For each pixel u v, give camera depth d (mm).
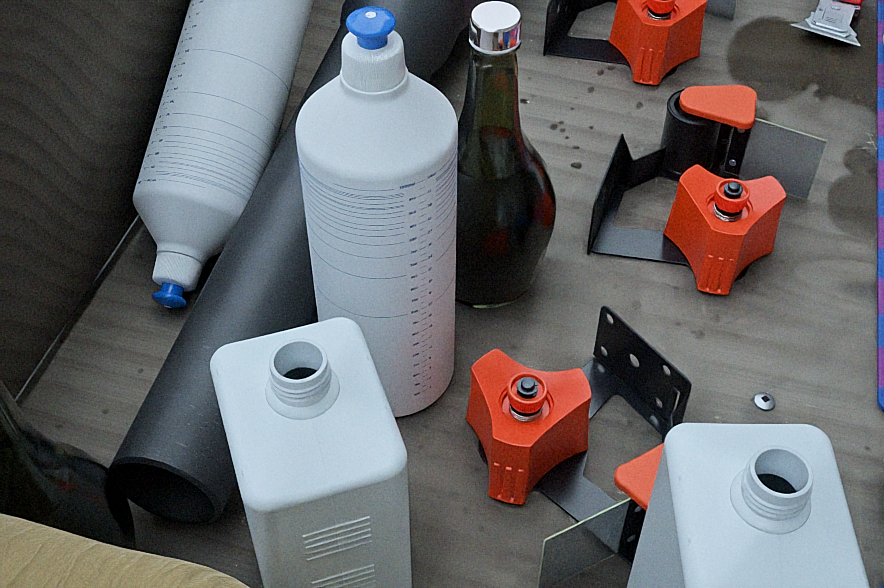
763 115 909
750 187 775
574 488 672
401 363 664
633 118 906
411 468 683
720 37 981
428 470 682
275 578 507
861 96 926
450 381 728
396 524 505
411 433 700
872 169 866
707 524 450
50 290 715
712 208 774
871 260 802
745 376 731
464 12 901
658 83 930
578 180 857
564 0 974
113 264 796
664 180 857
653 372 691
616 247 806
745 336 754
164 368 642
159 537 651
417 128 558
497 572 637
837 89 932
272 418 479
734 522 446
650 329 758
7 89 626
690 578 440
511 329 757
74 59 686
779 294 780
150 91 790
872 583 634
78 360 738
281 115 795
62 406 713
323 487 468
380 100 549
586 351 745
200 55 764
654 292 780
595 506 664
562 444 668
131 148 780
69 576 330
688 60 958
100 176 747
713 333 756
